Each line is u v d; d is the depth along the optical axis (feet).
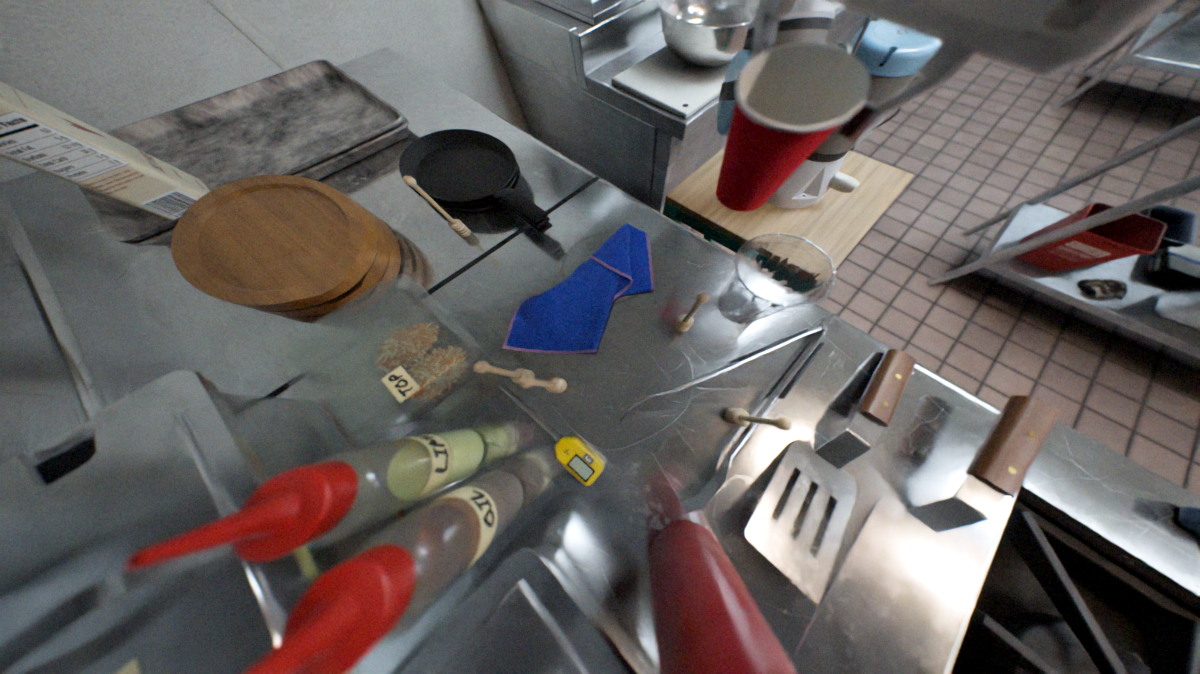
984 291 4.377
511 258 1.298
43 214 1.466
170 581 0.577
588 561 0.831
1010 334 4.091
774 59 0.573
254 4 1.683
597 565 0.827
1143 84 6.234
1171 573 0.812
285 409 0.908
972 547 0.827
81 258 1.350
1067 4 0.348
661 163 2.281
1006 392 3.763
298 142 1.626
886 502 0.868
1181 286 3.504
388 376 0.845
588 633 0.612
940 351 4.009
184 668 0.527
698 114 1.885
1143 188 5.097
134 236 1.257
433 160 1.506
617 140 2.411
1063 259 3.460
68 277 1.307
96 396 1.076
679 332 1.121
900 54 0.912
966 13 0.392
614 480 0.913
